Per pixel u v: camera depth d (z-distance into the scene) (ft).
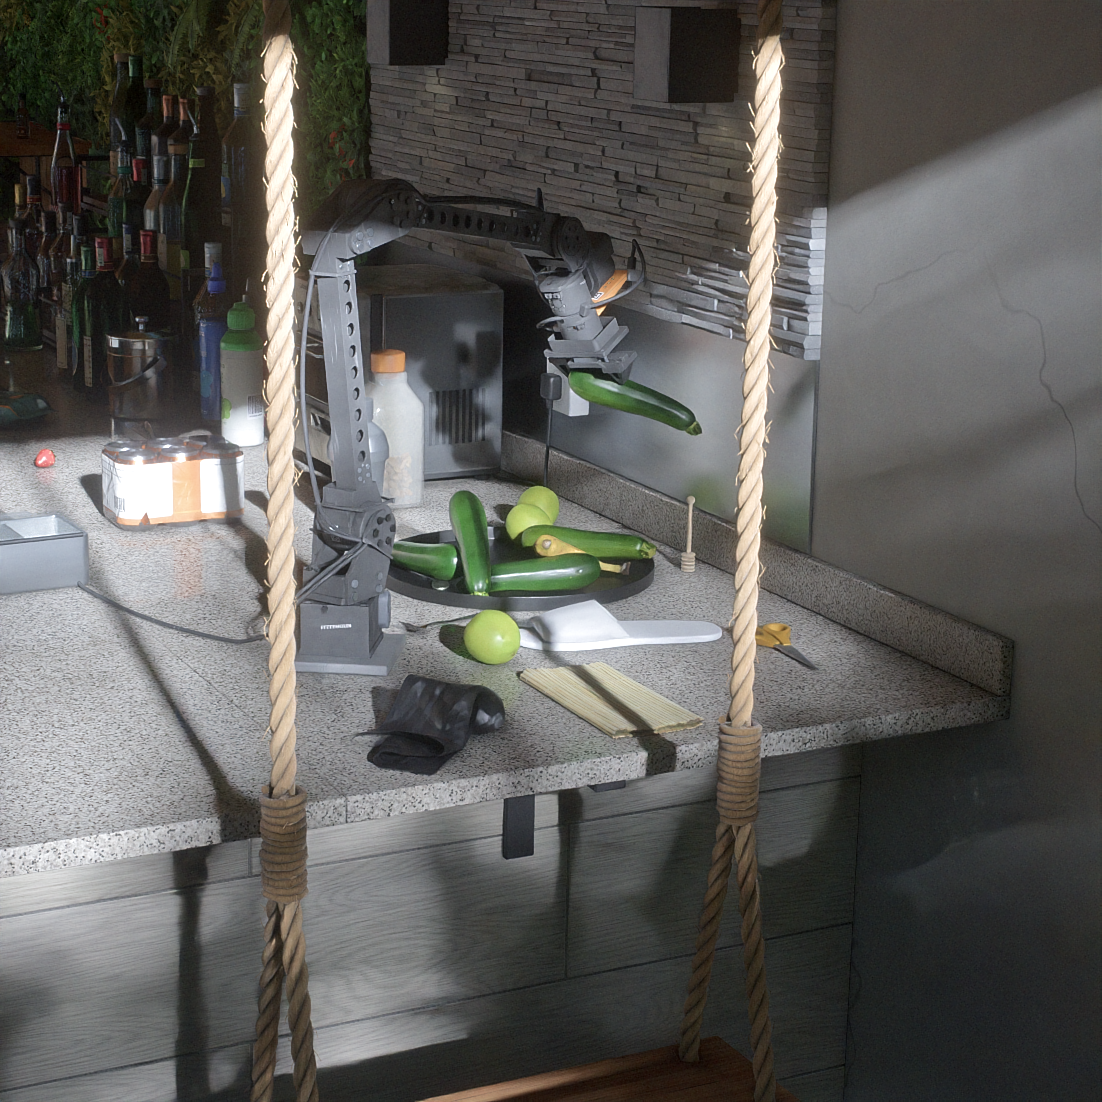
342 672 9.557
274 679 7.174
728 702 9.306
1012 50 9.089
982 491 9.518
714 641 10.121
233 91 16.395
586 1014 10.084
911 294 9.820
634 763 8.708
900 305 9.896
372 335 12.524
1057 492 9.099
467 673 9.605
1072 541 9.047
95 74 19.231
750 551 7.843
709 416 11.317
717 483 11.310
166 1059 9.219
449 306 12.682
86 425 14.300
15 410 14.085
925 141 9.635
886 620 10.090
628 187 11.654
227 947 9.224
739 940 10.369
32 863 7.713
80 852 7.781
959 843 9.884
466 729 8.715
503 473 13.243
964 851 9.858
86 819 7.933
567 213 12.324
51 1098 9.026
